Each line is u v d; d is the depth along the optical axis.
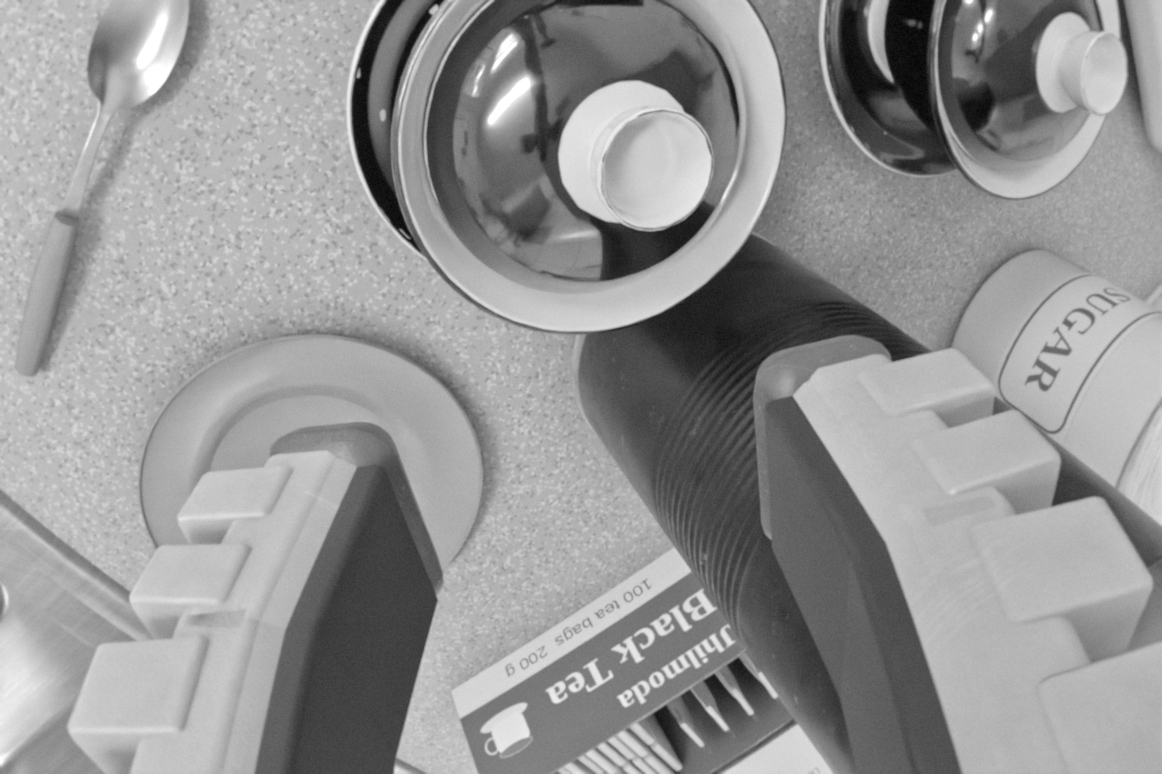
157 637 0.063
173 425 0.245
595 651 0.343
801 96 0.282
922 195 0.323
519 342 0.290
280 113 0.225
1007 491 0.056
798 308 0.232
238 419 0.259
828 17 0.247
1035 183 0.250
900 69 0.241
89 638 0.278
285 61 0.218
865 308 0.242
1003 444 0.058
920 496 0.056
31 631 0.452
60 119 0.199
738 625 0.205
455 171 0.180
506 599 0.345
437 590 0.086
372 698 0.065
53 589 0.263
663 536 0.360
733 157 0.196
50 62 0.190
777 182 0.296
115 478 0.257
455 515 0.301
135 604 0.060
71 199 0.204
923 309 0.354
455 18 0.168
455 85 0.173
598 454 0.325
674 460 0.231
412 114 0.175
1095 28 0.211
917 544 0.053
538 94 0.169
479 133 0.173
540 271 0.196
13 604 0.439
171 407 0.242
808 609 0.071
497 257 0.194
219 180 0.227
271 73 0.218
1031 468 0.056
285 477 0.072
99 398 0.242
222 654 0.054
